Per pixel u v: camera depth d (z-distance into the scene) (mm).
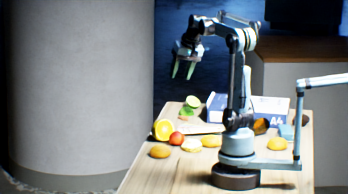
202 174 2746
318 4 9339
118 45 4765
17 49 4827
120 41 4766
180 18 10014
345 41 5312
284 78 4860
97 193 4912
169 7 10691
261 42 5237
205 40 8891
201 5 10873
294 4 9378
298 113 2549
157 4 10879
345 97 4933
